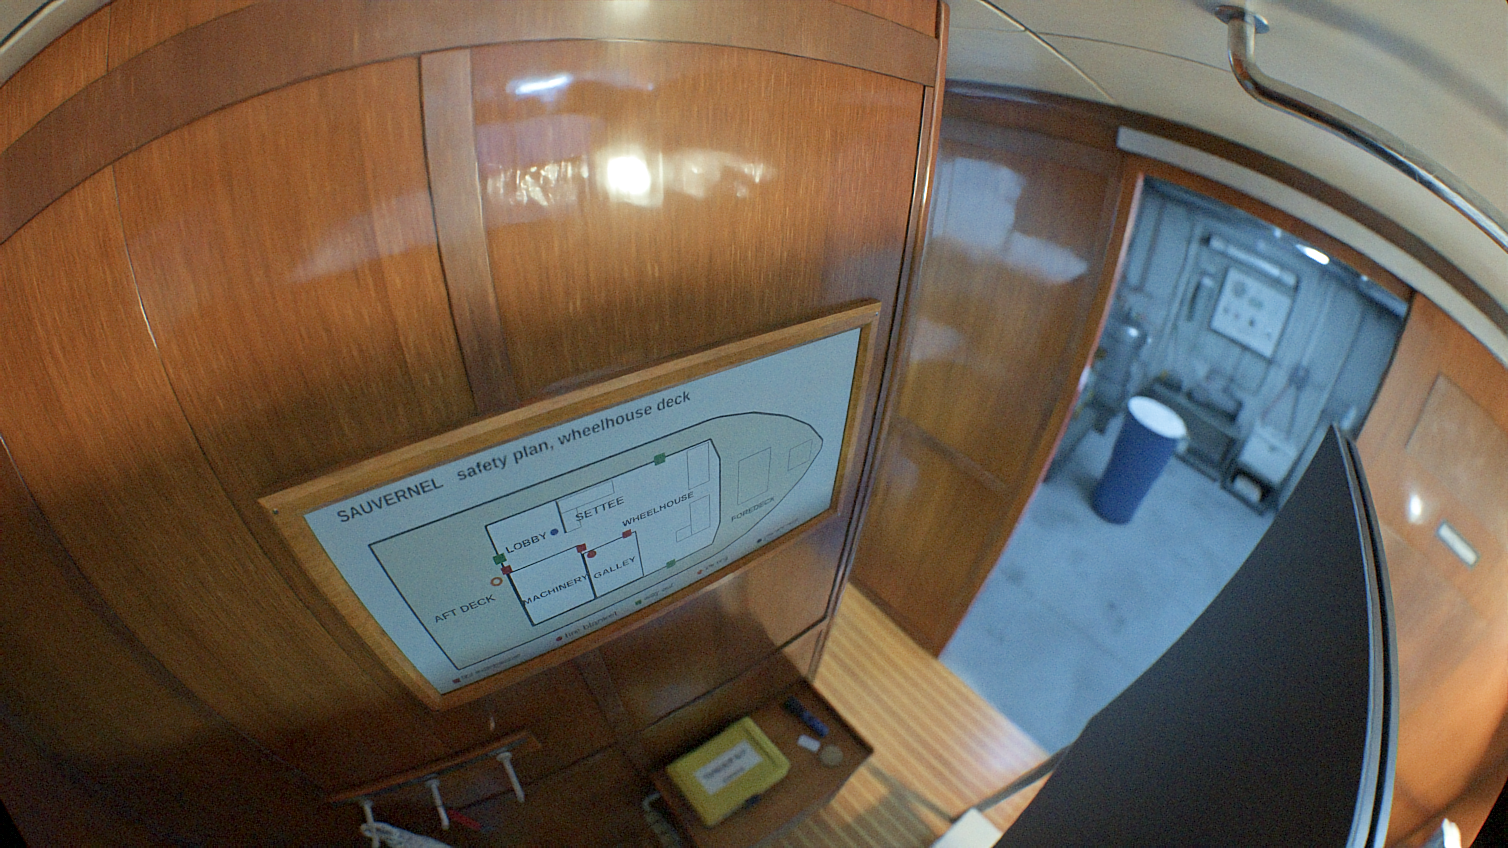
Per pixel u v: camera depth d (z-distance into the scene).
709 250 0.407
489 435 0.338
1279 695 0.176
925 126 0.491
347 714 0.349
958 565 1.585
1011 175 1.062
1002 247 1.155
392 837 0.378
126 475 0.145
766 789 0.859
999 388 1.289
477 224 0.279
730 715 0.959
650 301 0.395
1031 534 2.385
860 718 1.580
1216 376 2.714
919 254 0.582
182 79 0.101
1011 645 1.808
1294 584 0.259
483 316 0.309
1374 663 0.083
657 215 0.363
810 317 0.516
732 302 0.448
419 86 0.215
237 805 0.243
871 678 1.731
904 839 1.147
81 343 0.098
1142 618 1.808
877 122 0.451
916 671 1.746
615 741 0.713
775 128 0.387
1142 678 0.610
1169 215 2.730
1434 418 0.243
